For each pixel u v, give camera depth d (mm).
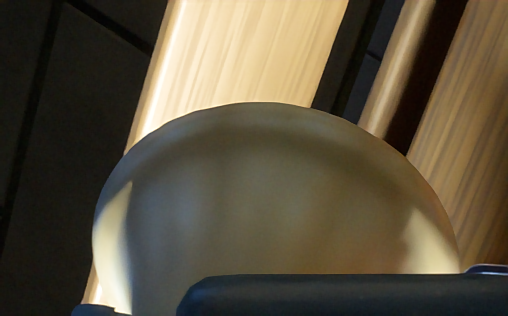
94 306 268
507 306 90
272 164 292
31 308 1967
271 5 587
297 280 90
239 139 295
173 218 295
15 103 1872
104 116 1783
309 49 609
